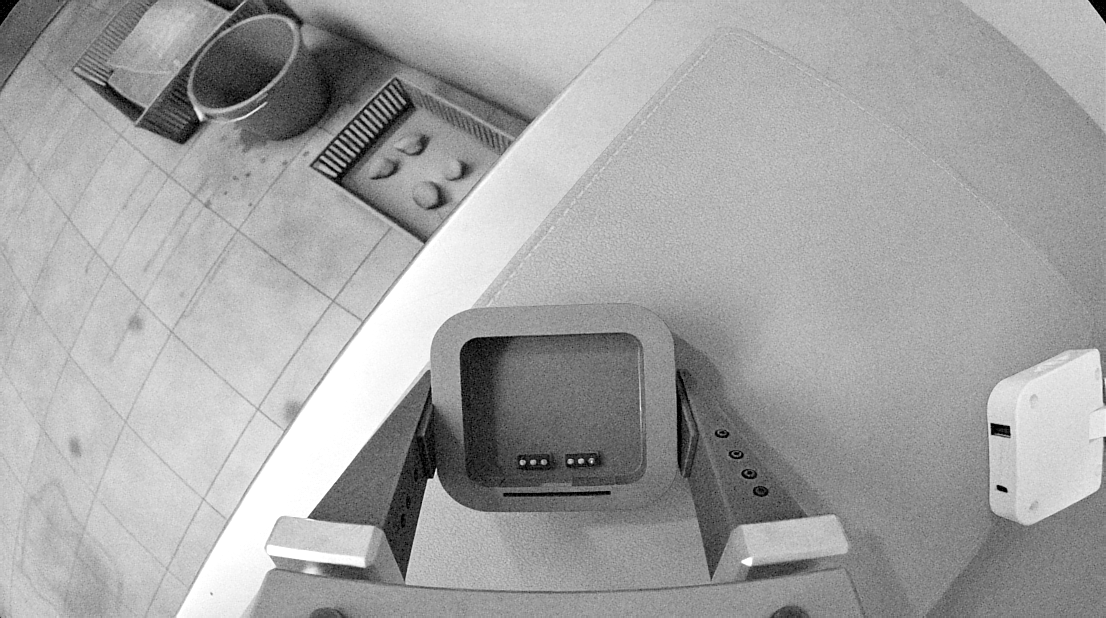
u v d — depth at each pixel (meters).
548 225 0.183
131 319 1.089
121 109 0.963
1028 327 0.170
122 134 1.133
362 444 0.184
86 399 1.085
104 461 1.071
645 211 0.181
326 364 1.054
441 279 0.187
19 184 1.159
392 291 0.188
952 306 0.173
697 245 0.180
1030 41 0.217
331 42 1.109
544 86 0.832
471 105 1.076
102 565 1.054
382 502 0.112
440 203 1.060
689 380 0.159
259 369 1.061
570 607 0.082
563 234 0.182
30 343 1.111
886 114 0.183
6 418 1.104
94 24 1.194
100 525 1.061
